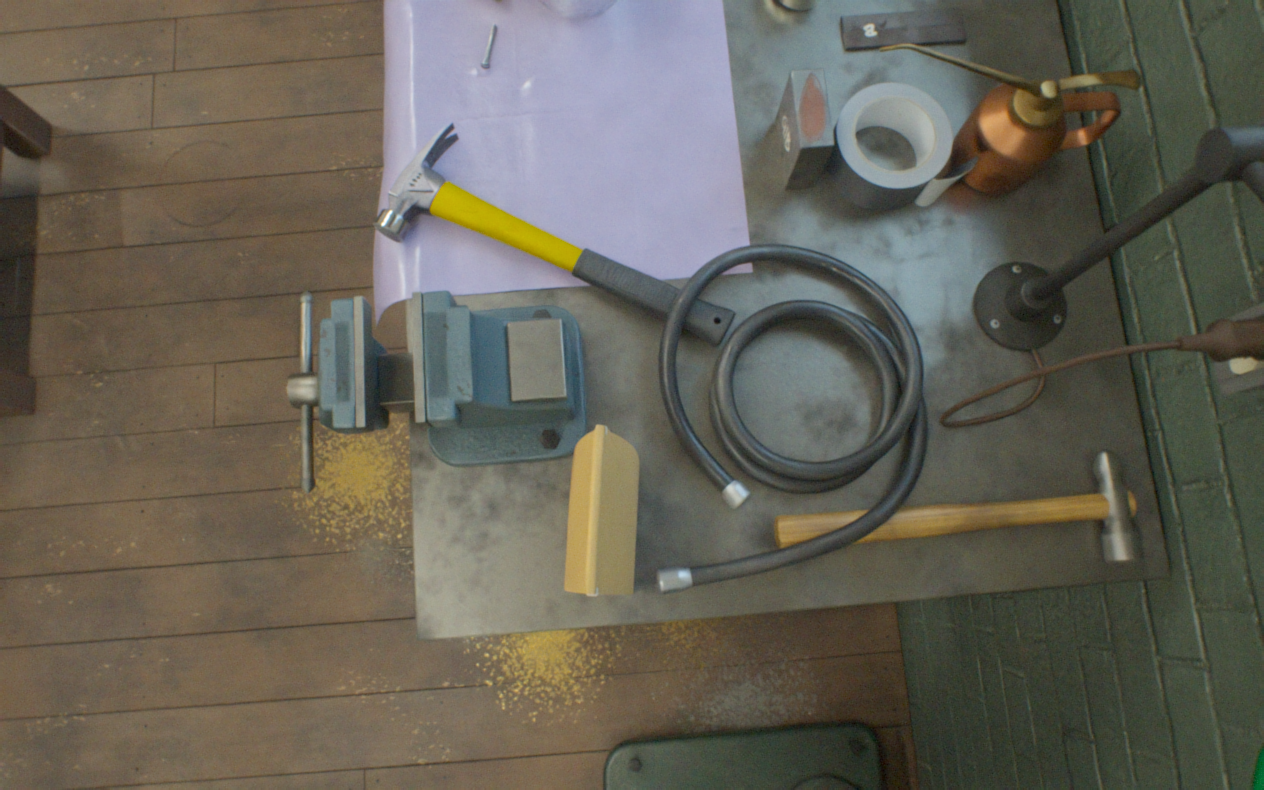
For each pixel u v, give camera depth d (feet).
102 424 5.632
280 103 6.069
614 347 2.647
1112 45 2.690
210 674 5.324
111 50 6.164
